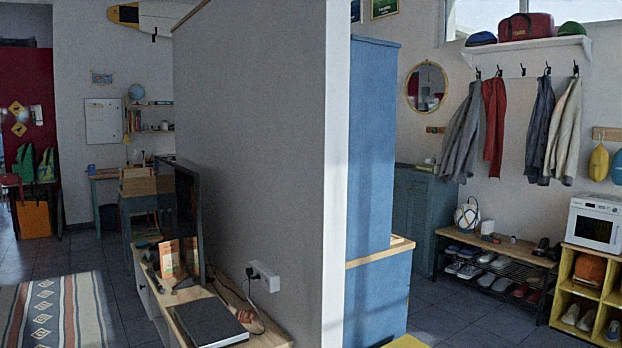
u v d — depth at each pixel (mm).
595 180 2142
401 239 1515
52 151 3927
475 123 2735
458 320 2386
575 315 2178
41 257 3321
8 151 3887
